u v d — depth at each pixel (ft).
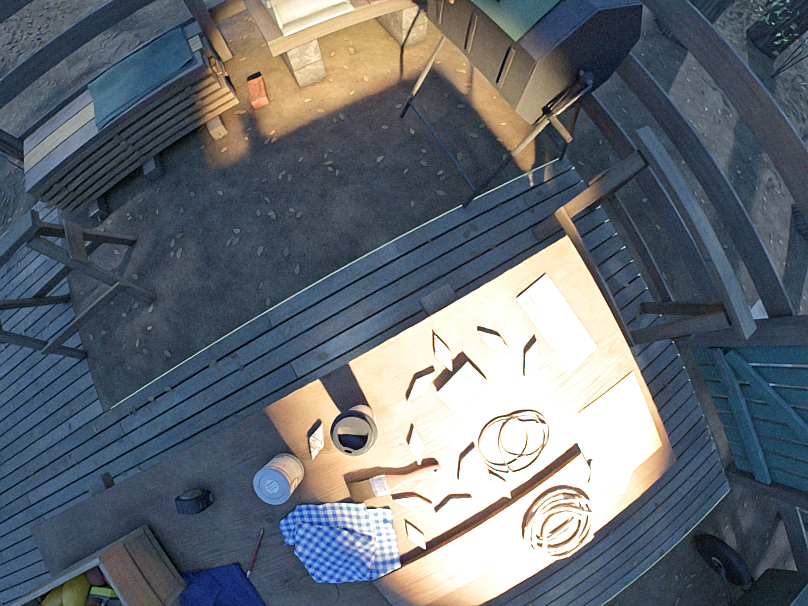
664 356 4.919
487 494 2.167
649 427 2.261
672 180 2.794
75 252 3.231
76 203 4.517
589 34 2.204
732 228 3.284
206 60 4.143
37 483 4.074
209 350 4.722
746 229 3.086
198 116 4.862
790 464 3.189
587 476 2.139
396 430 2.235
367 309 4.911
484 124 5.507
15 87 3.395
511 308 2.401
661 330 3.592
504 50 2.633
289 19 4.066
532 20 2.241
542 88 2.858
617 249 5.207
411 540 2.064
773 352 3.121
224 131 5.274
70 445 4.277
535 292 2.413
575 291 2.438
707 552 3.919
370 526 2.059
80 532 1.921
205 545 2.002
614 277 5.119
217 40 5.134
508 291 2.421
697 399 4.795
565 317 2.388
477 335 2.361
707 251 2.692
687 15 2.388
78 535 1.914
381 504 2.137
